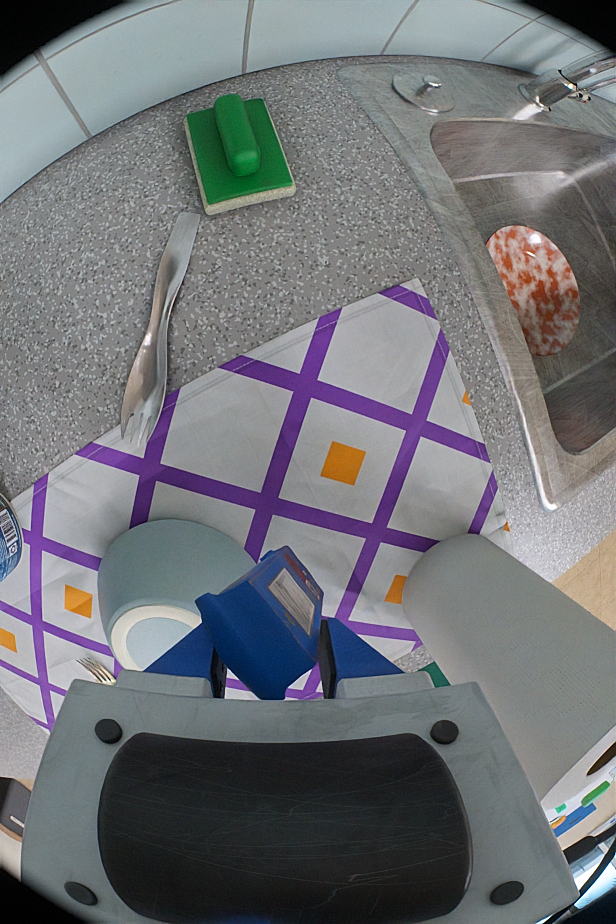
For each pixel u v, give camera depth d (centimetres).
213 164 20.9
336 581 32.1
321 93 21.8
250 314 26.1
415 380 29.3
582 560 159.0
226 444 27.9
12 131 10.6
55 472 25.7
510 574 25.4
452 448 31.2
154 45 10.5
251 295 25.8
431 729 6.6
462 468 31.8
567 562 37.4
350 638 11.8
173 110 20.0
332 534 31.0
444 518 32.6
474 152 32.8
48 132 14.2
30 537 26.3
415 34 16.2
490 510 33.4
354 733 6.6
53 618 28.2
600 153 32.2
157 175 21.9
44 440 25.1
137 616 22.5
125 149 20.4
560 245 46.1
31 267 21.5
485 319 29.0
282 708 7.2
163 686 8.6
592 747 10.9
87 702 6.2
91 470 26.3
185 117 20.5
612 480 36.3
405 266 27.2
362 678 9.7
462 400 30.4
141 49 10.3
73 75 9.0
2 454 24.4
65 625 28.6
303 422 28.6
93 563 27.9
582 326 49.8
